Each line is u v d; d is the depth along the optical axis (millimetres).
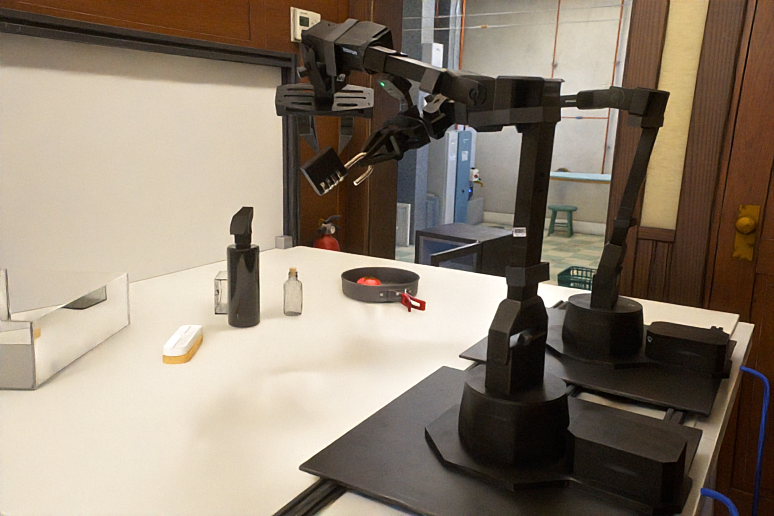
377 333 1371
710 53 2024
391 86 1231
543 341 879
